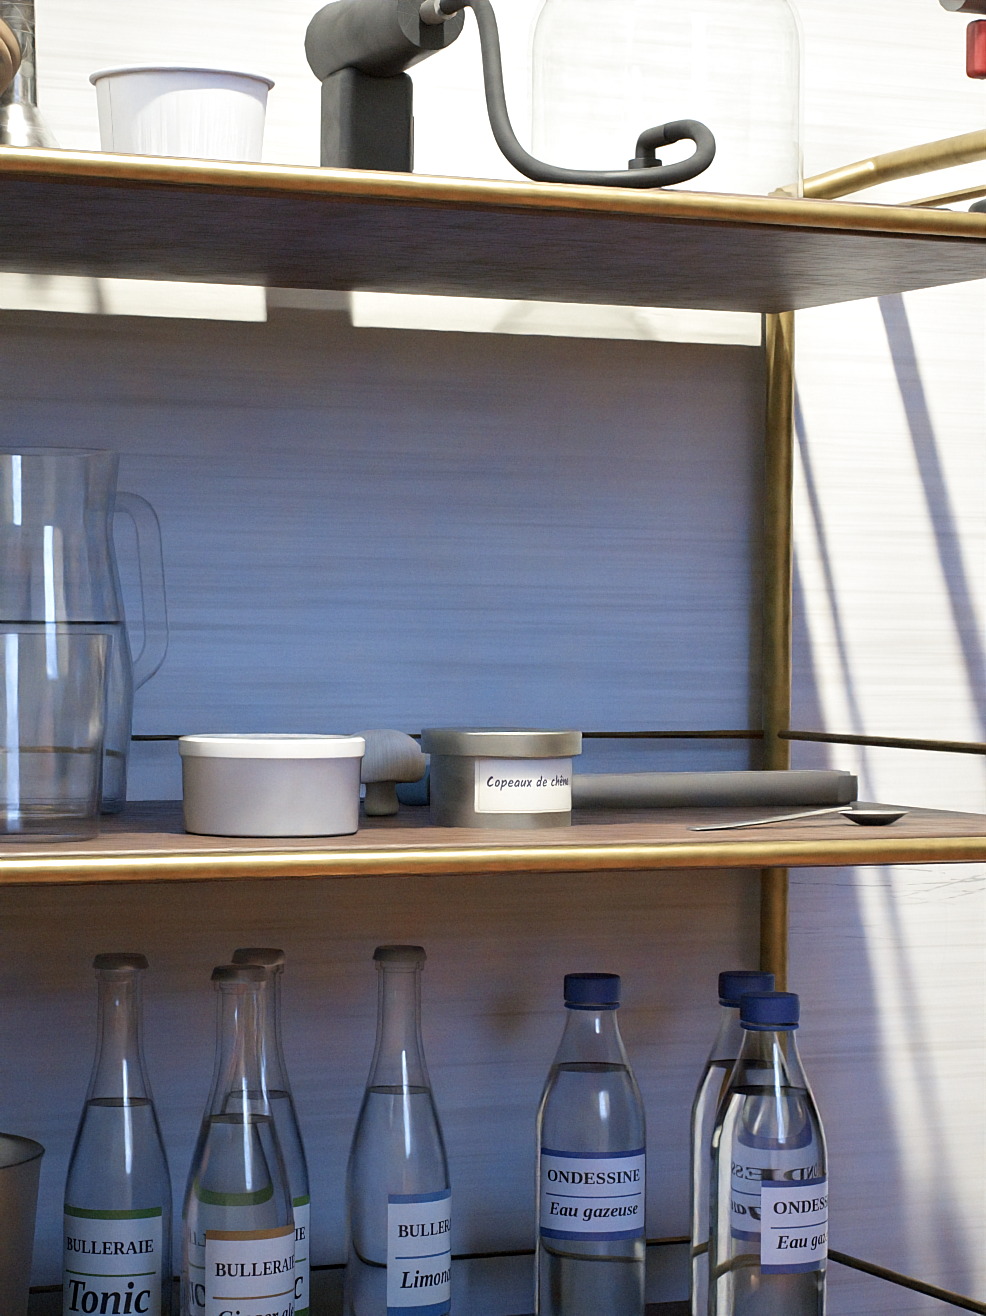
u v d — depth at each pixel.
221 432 1.921
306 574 1.943
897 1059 2.113
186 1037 1.916
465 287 1.888
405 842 1.534
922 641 2.117
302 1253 1.813
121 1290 1.766
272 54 1.931
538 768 1.646
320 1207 1.952
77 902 1.888
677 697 2.045
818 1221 1.792
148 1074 1.907
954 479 2.125
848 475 2.093
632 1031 2.035
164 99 1.512
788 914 2.046
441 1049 1.983
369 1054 1.963
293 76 1.936
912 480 2.112
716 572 2.055
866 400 2.098
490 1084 1.996
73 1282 1.774
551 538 2.008
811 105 2.079
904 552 2.111
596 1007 1.884
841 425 2.091
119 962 1.780
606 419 2.023
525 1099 2.006
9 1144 1.671
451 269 1.792
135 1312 1.768
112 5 1.891
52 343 1.878
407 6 1.759
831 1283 2.095
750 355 2.063
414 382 1.970
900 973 2.113
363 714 1.959
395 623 1.967
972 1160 2.137
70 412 1.883
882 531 2.104
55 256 1.747
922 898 2.119
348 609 1.954
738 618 2.062
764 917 2.043
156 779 1.907
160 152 1.514
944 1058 2.127
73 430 1.884
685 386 2.045
